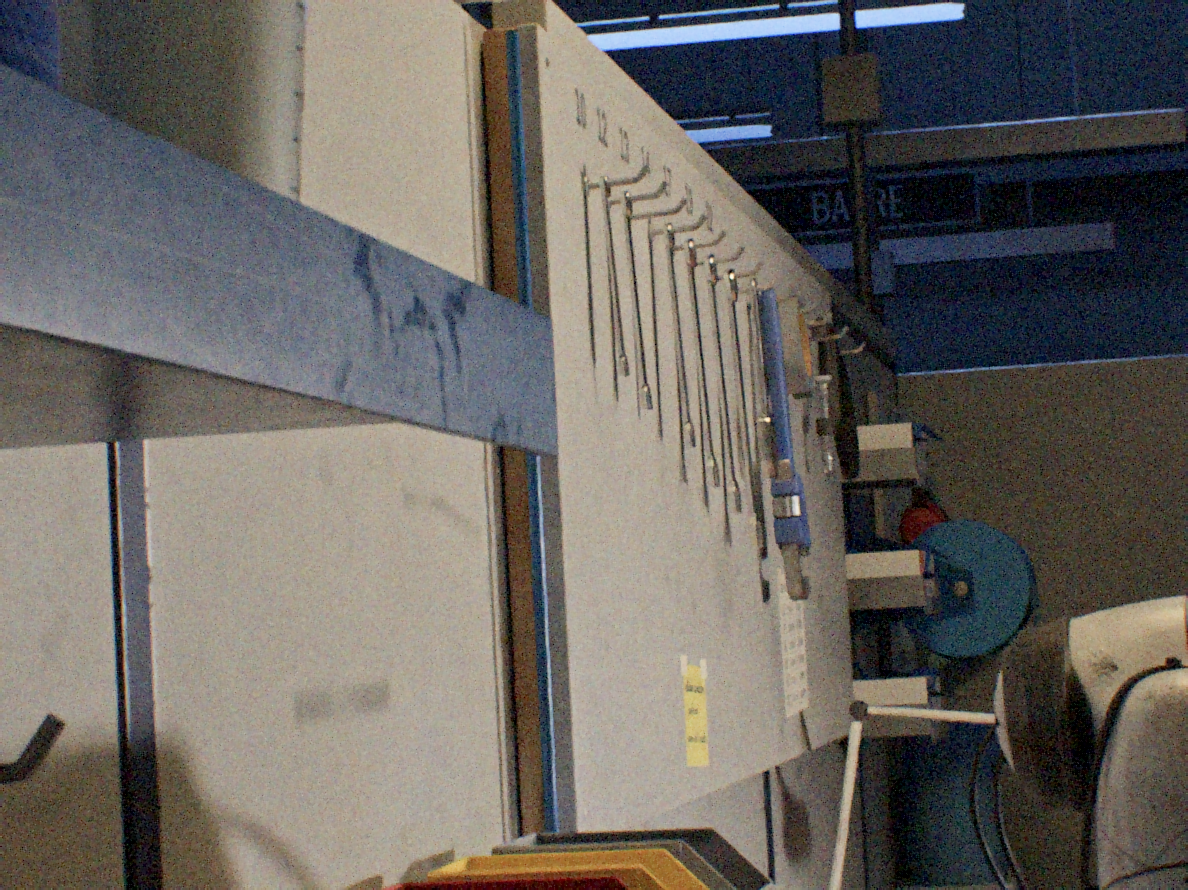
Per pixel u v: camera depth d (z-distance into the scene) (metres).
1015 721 1.523
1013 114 11.437
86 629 1.271
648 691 2.378
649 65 11.717
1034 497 5.433
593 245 2.268
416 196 1.911
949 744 4.734
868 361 4.956
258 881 1.485
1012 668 1.536
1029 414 5.446
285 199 0.675
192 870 1.387
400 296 0.775
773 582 3.192
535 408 0.936
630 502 2.354
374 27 1.831
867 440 4.109
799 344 3.206
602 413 2.259
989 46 11.472
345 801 1.652
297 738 1.570
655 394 2.508
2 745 1.170
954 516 5.458
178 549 1.399
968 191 10.692
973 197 10.687
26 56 0.602
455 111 2.038
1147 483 5.397
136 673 1.324
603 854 1.720
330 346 0.705
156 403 0.852
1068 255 11.360
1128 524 5.398
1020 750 1.523
